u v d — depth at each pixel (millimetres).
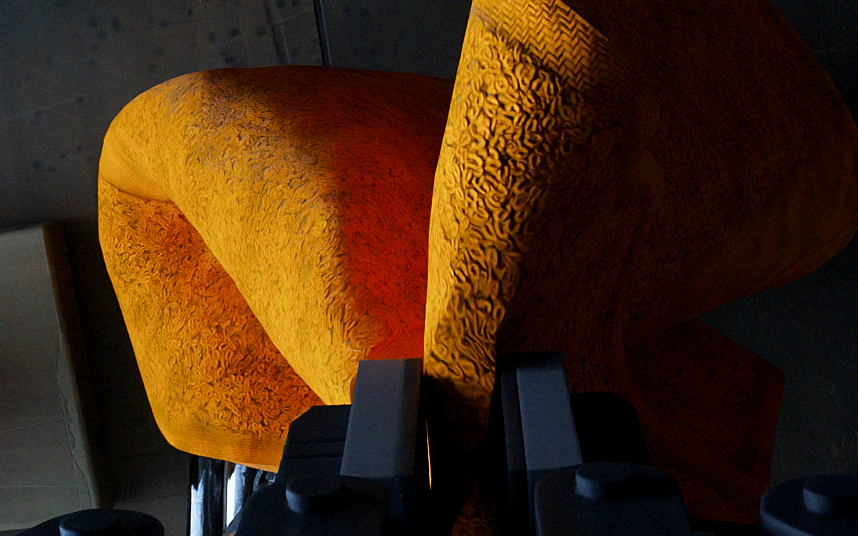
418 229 269
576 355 216
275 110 314
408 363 179
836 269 513
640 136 183
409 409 166
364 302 231
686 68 307
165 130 347
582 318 217
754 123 326
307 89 337
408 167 292
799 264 360
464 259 178
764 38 359
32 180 534
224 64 521
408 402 168
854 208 376
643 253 258
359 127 304
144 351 406
